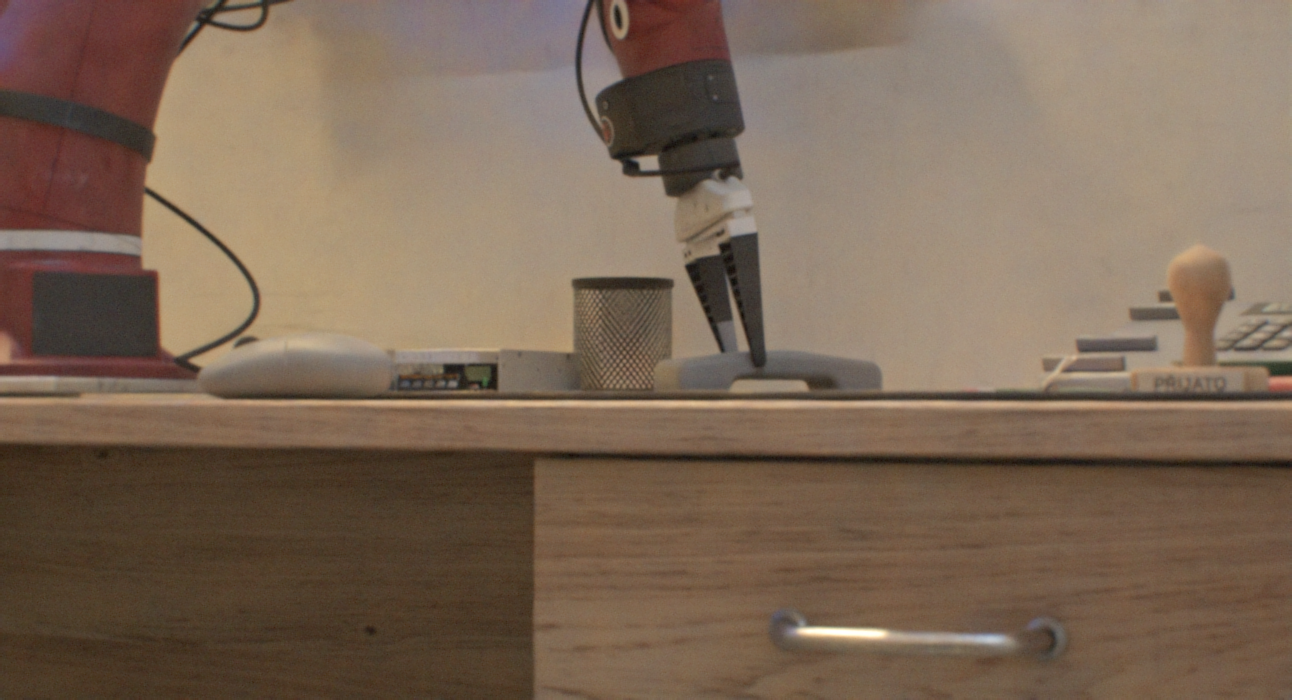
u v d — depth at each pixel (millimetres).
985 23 1742
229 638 1828
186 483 1846
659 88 1631
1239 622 990
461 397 1297
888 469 1058
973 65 1746
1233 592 991
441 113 1938
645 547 1108
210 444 1190
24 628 1917
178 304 2049
